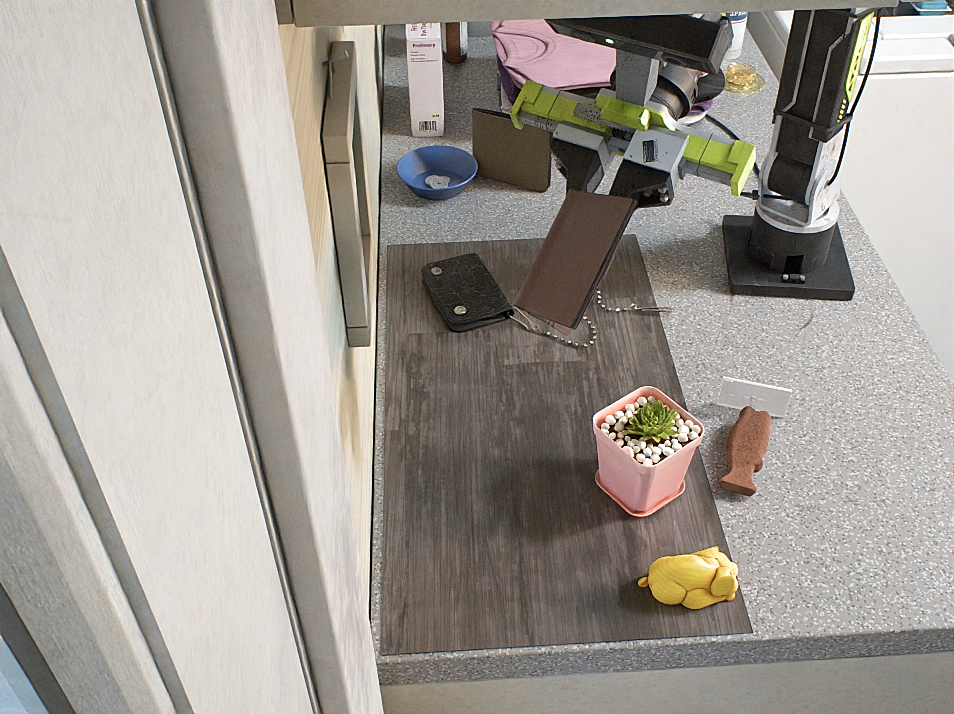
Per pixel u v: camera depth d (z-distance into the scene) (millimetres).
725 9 478
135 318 249
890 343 1122
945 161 1771
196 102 293
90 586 227
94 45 228
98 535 227
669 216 1306
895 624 859
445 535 931
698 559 858
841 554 913
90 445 213
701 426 916
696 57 655
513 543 924
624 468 913
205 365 319
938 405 1051
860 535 929
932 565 904
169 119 289
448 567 905
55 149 201
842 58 993
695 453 1003
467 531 934
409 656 841
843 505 955
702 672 881
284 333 368
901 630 856
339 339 741
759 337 1131
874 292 1188
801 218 1147
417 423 1036
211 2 274
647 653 854
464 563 908
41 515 206
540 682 876
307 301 436
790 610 871
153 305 265
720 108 1512
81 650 236
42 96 196
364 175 840
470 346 1122
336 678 514
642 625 859
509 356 1110
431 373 1091
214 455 326
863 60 1632
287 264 383
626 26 674
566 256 702
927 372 1087
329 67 713
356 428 846
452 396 1065
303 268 428
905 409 1047
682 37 659
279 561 435
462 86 1569
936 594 881
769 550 917
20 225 183
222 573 329
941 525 936
